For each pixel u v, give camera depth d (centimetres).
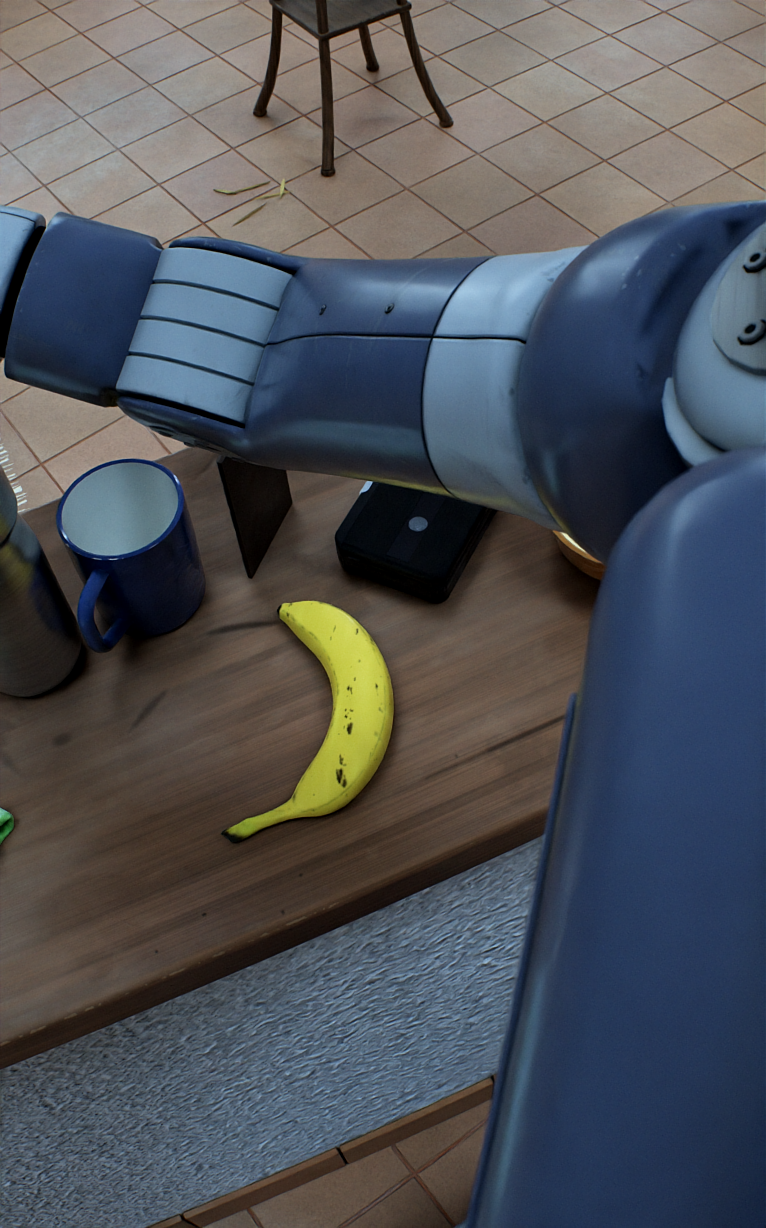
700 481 17.2
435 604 82.4
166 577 77.9
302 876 72.5
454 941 101.9
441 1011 117.2
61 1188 114.5
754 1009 12.3
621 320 29.4
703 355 27.0
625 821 14.5
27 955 70.8
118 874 73.4
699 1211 11.3
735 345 25.9
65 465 225.4
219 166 273.4
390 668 79.9
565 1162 12.4
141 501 82.2
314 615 79.2
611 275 30.4
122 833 74.9
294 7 253.6
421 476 41.0
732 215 29.9
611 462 30.7
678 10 300.3
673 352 29.5
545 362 31.6
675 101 276.2
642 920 13.5
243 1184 143.7
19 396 236.7
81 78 301.8
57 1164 107.6
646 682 15.5
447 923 97.6
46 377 52.8
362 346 40.7
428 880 74.6
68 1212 123.0
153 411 50.6
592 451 30.8
